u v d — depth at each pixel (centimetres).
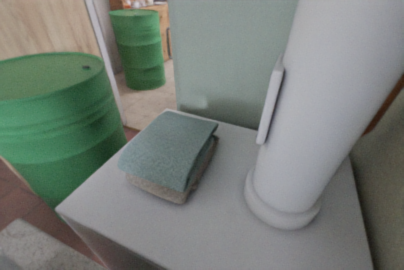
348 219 39.3
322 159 26.8
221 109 69.9
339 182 46.4
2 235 32.0
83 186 44.4
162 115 50.3
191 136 43.7
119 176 46.8
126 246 34.9
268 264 32.9
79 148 91.7
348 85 20.1
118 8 269.6
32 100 71.5
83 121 87.6
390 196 36.7
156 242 35.4
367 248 35.1
